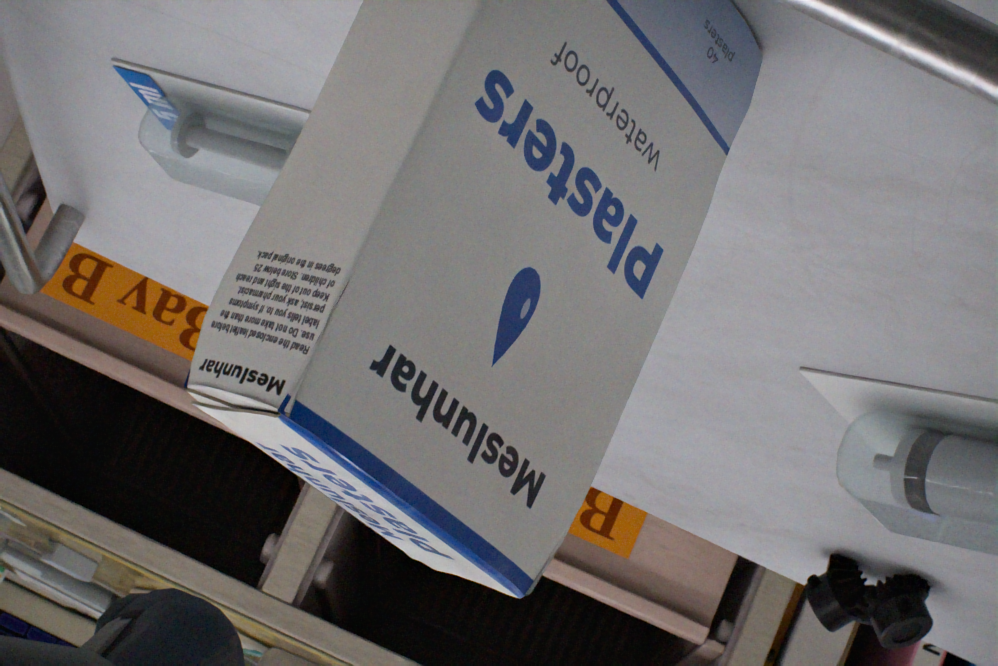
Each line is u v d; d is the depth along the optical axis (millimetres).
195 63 475
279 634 1735
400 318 283
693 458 603
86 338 1821
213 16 442
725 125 339
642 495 672
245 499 2501
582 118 308
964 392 455
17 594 3770
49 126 576
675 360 525
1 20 508
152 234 636
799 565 668
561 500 318
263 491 2506
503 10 289
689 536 1799
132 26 470
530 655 2394
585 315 315
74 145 582
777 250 427
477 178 291
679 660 1976
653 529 1799
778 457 565
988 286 396
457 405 295
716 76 334
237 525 2491
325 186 284
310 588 1779
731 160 395
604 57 309
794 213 405
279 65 453
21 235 583
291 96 468
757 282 449
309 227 282
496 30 289
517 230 300
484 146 291
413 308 284
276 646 1825
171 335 1825
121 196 611
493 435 302
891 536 589
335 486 297
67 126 568
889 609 610
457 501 298
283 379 272
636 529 1797
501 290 299
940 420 476
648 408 576
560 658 2394
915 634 616
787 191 397
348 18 412
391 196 278
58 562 1826
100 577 1974
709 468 606
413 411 287
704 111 333
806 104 358
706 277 460
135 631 174
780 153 382
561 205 306
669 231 329
